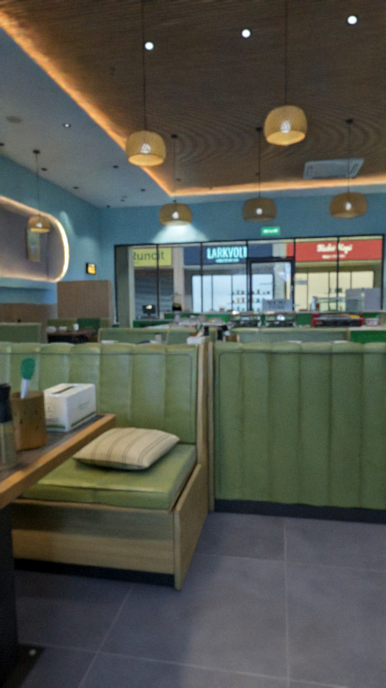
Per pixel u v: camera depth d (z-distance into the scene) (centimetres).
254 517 227.0
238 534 210.3
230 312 614.0
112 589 170.5
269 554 193.1
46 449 109.5
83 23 369.6
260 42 399.5
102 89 482.7
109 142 618.3
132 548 169.7
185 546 175.5
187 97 502.8
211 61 429.4
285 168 769.9
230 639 144.2
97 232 1016.2
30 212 739.4
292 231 954.8
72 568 178.5
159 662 135.2
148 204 995.2
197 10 355.2
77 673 131.5
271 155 700.9
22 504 177.1
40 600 164.6
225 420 226.8
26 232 728.1
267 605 160.3
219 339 318.0
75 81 464.0
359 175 815.9
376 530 212.4
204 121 568.7
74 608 160.0
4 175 672.3
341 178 833.8
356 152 692.1
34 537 177.4
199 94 496.0
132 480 169.9
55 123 552.4
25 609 159.8
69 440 116.6
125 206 1012.0
